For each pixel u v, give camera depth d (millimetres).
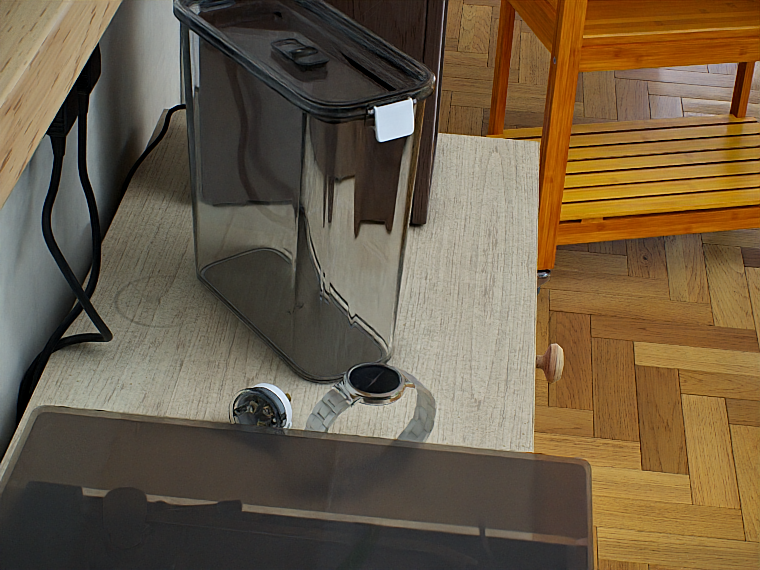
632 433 2579
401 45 1381
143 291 1361
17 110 395
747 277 2994
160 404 1232
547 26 2716
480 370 1290
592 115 3525
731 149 3032
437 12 1363
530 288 1396
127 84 1568
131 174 1527
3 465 1162
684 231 2874
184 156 1563
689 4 2846
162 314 1334
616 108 3561
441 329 1336
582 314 2862
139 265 1395
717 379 2715
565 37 2611
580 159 2970
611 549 2345
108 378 1256
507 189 1541
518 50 3792
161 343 1299
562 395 2655
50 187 1244
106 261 1398
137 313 1333
